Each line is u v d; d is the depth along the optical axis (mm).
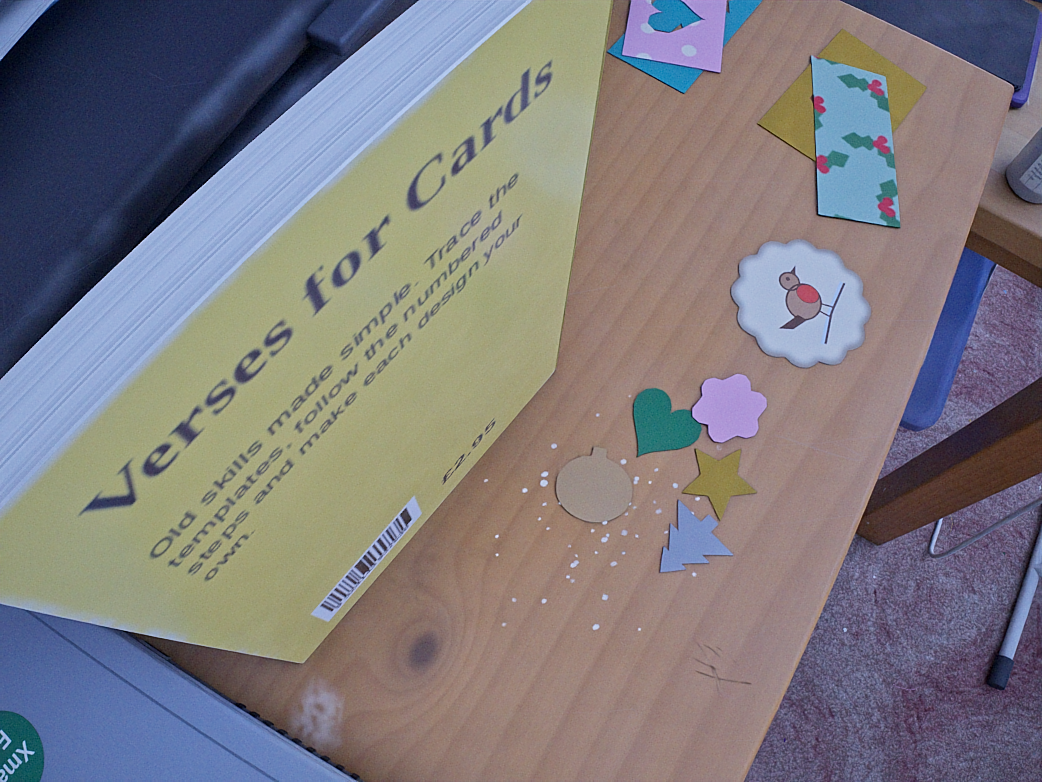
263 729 260
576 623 295
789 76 392
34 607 117
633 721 283
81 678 262
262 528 176
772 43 400
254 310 120
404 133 123
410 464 242
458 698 285
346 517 222
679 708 284
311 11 212
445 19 126
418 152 130
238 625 203
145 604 149
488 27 125
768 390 330
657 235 356
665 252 353
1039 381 761
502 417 305
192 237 111
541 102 157
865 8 565
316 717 282
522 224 192
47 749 253
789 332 339
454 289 182
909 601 1153
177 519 140
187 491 137
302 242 119
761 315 342
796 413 326
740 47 399
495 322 223
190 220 112
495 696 286
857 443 322
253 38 204
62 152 191
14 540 103
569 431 323
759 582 301
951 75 396
